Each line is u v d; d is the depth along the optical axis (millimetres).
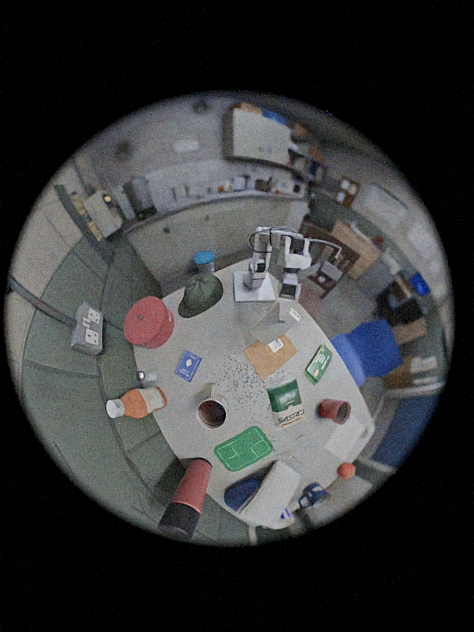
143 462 129
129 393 201
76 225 162
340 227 1231
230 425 282
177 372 341
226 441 254
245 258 1714
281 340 396
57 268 110
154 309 369
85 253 243
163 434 257
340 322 1189
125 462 91
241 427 278
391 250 755
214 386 283
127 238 763
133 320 352
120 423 167
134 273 759
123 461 89
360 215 981
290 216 1525
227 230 1337
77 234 180
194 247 1312
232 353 386
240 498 107
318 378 318
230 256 1744
